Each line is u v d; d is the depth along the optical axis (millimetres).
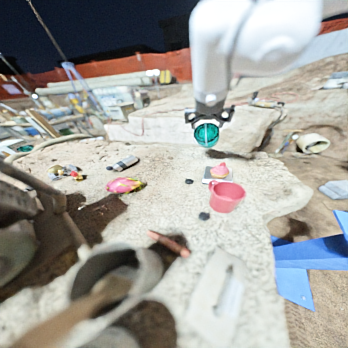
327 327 654
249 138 1103
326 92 1455
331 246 458
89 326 195
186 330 185
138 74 4833
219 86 225
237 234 295
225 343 168
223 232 302
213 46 163
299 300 732
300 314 696
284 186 349
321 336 633
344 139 1725
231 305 189
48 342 82
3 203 177
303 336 637
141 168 570
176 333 184
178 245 273
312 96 1516
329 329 648
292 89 1726
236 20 140
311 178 1590
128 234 315
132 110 1719
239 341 174
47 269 265
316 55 3084
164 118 1359
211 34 151
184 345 175
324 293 755
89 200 425
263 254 258
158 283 226
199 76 214
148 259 174
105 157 669
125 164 550
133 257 268
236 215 337
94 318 120
